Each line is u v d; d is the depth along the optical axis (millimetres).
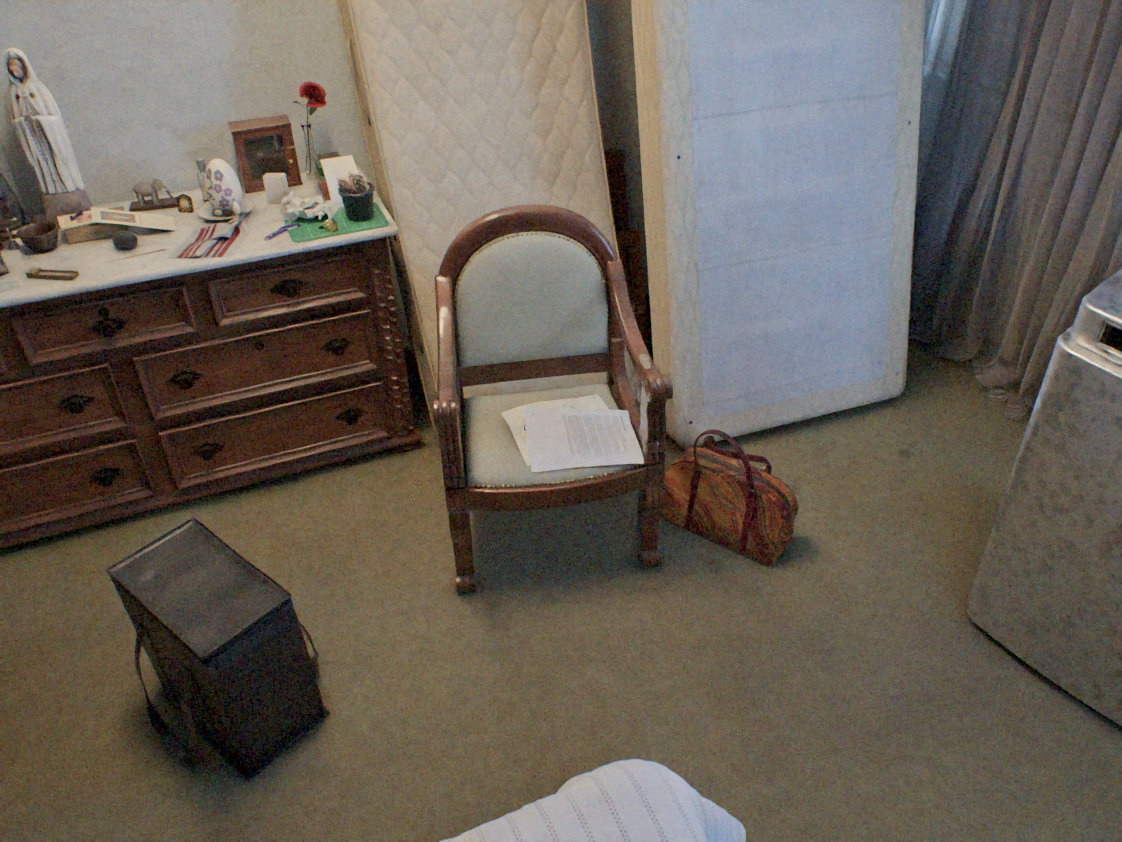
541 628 2437
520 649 2381
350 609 2496
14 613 2496
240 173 2855
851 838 1965
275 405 2751
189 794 2061
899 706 2231
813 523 2753
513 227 2440
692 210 2693
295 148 2766
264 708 2027
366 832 1986
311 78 2788
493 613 2480
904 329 3105
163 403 2619
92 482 2663
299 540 2714
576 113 2823
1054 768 2094
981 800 2032
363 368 2802
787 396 3038
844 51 2685
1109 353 1863
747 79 2619
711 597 2520
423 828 1992
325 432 2888
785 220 2814
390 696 2268
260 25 2655
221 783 2082
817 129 2741
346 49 2658
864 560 2627
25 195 2650
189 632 1922
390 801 2043
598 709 2232
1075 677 2180
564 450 2395
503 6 2631
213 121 2743
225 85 2703
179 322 2510
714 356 2891
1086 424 1925
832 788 2059
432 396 2902
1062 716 2204
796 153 2748
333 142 2917
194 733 2031
